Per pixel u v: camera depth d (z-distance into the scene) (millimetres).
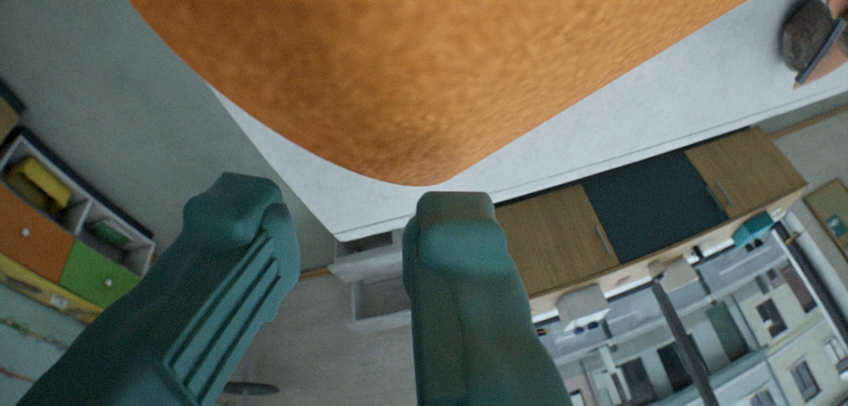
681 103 323
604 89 282
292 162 254
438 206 60
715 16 67
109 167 1048
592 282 1537
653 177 1825
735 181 1728
